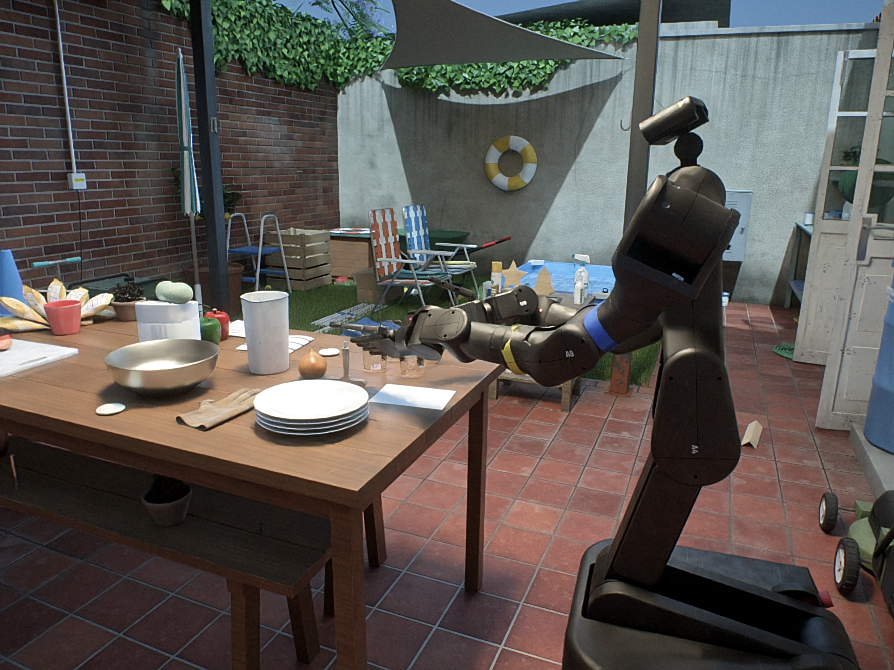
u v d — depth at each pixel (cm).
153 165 514.1
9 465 177.9
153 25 496.8
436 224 735.7
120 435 128.9
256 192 634.8
